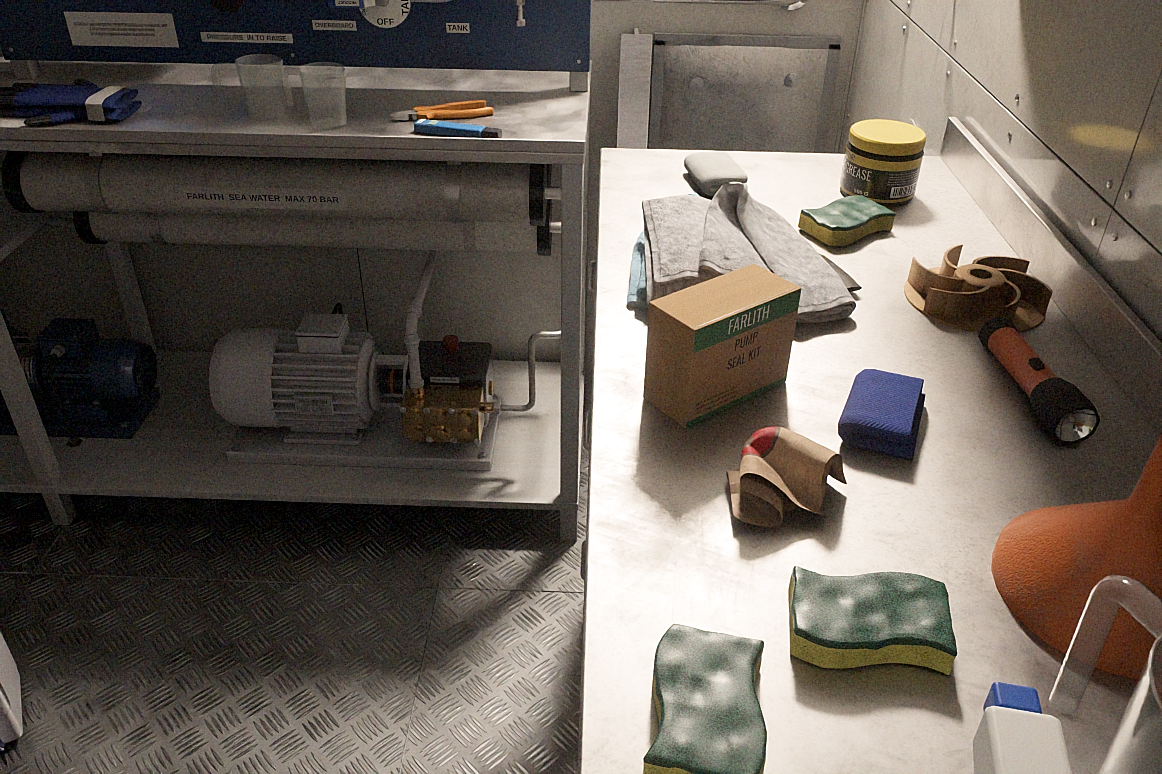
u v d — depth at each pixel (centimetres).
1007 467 82.7
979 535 75.5
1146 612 63.9
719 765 55.2
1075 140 107.3
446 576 197.8
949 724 60.8
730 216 110.3
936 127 152.5
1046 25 115.2
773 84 204.0
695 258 103.4
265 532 207.9
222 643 182.2
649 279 103.5
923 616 64.8
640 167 140.0
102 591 192.8
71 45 180.1
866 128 129.1
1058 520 70.2
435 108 170.1
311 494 201.4
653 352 86.7
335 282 237.4
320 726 167.2
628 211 126.8
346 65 180.6
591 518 76.5
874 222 120.9
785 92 205.0
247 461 209.1
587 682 63.2
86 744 163.5
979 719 61.1
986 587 70.8
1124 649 63.7
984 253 117.8
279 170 174.2
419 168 174.3
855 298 107.7
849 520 76.7
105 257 235.5
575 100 179.0
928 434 86.5
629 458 83.0
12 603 190.1
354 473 207.4
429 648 182.0
